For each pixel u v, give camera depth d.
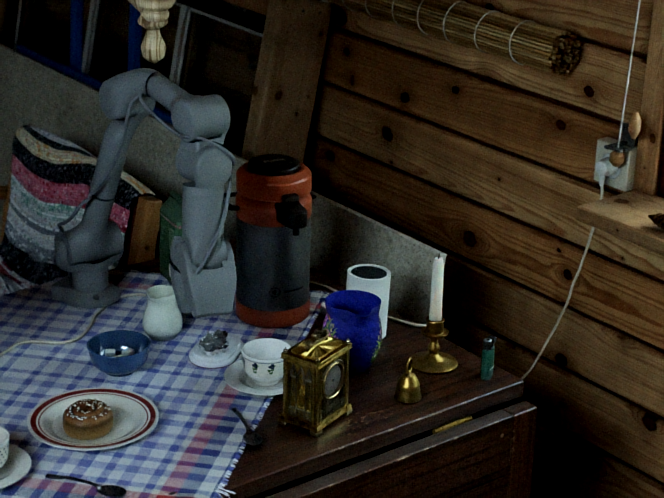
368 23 3.479
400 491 2.397
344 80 3.595
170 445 2.323
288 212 2.593
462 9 3.120
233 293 2.411
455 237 3.400
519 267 3.254
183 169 2.378
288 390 2.366
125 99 2.484
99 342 2.562
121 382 2.510
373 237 2.986
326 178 3.740
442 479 2.450
